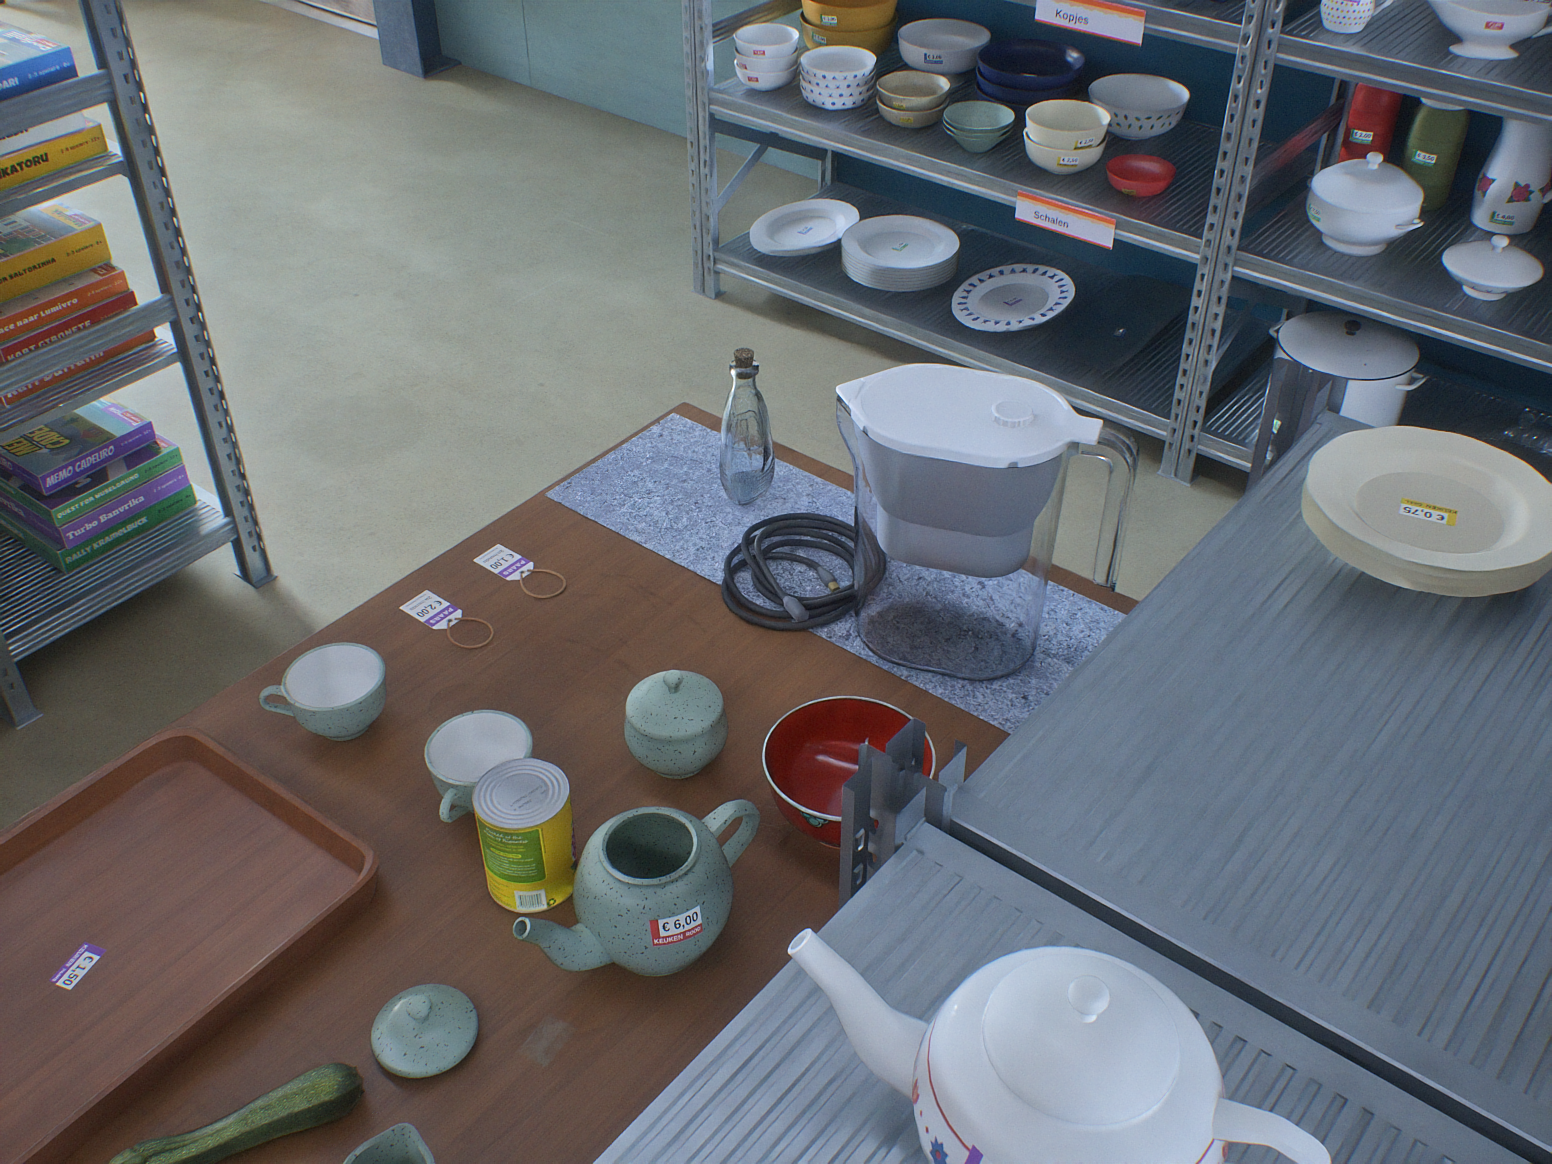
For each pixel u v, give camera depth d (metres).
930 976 0.857
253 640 2.667
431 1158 0.970
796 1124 0.786
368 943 1.223
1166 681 1.044
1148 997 0.711
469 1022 1.143
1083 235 2.887
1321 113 2.876
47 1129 1.088
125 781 1.340
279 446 3.145
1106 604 1.548
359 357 3.424
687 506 1.684
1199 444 2.961
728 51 4.121
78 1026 1.156
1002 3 3.308
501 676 1.470
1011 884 0.906
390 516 2.951
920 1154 0.772
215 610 2.732
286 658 1.493
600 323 3.537
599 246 3.845
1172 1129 0.679
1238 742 0.997
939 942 0.873
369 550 2.867
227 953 1.208
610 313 3.573
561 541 1.638
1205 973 0.870
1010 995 0.712
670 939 1.138
